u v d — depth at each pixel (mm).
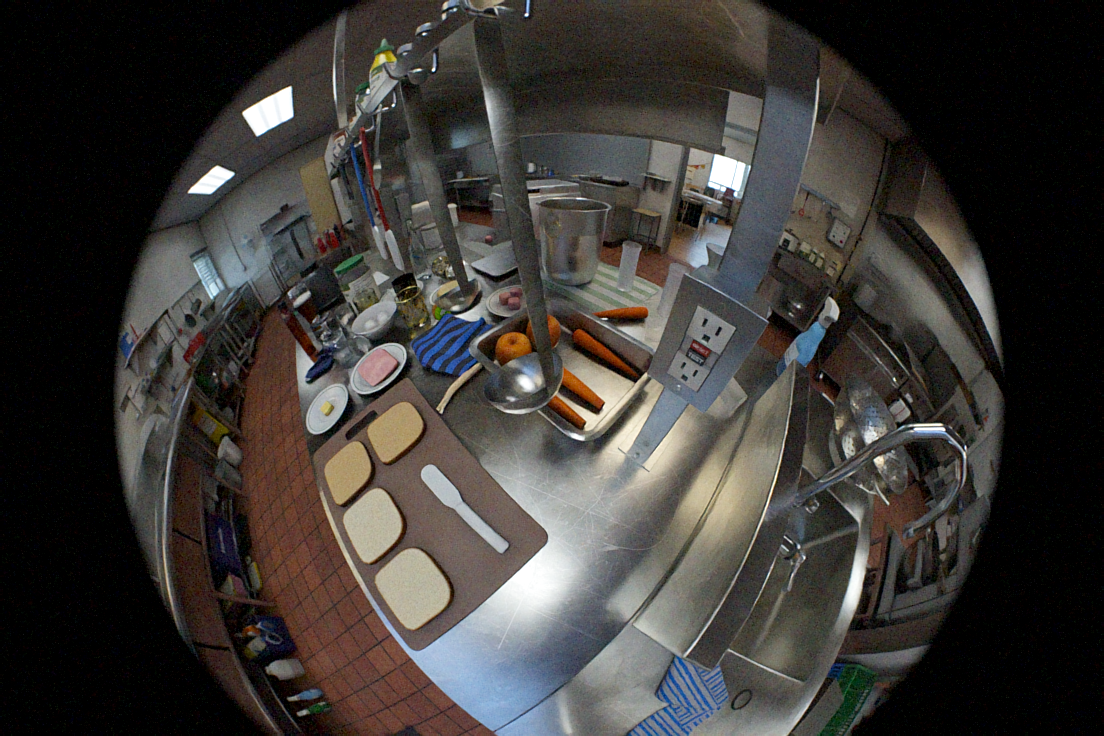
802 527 459
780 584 427
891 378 978
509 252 874
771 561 169
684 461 420
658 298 731
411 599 252
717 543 252
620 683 205
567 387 491
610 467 415
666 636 175
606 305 688
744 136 2974
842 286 1504
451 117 342
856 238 1019
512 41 75
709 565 228
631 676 211
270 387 1616
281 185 1565
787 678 130
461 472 390
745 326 149
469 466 397
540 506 375
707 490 387
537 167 3075
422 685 579
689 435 451
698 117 149
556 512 370
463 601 272
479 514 352
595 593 297
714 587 183
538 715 169
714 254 523
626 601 288
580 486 396
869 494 320
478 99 270
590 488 394
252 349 1991
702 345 186
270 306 2852
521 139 2981
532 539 334
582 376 527
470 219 4189
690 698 159
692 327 183
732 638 129
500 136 93
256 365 1839
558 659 234
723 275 172
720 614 148
